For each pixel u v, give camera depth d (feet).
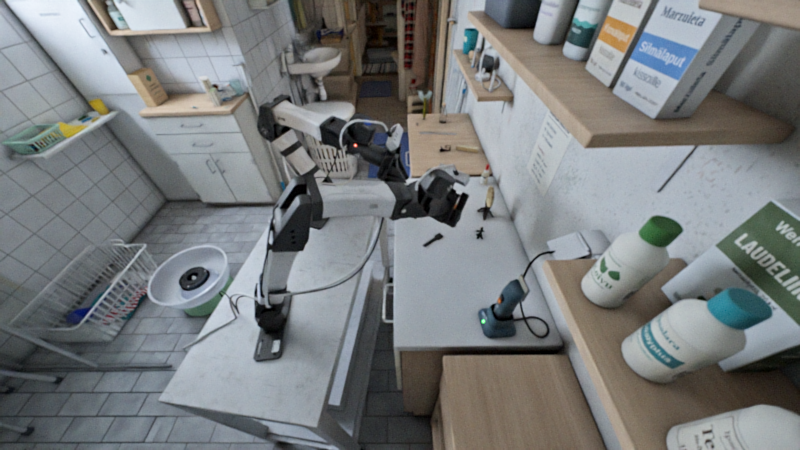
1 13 4.833
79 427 4.309
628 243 0.943
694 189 1.213
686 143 0.934
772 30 0.950
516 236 3.035
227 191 7.328
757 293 0.844
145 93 5.789
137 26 5.165
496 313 2.187
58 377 4.750
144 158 7.140
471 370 2.111
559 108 1.094
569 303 1.129
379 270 5.321
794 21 0.461
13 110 4.956
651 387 0.913
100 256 6.336
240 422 3.042
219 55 5.906
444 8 8.270
